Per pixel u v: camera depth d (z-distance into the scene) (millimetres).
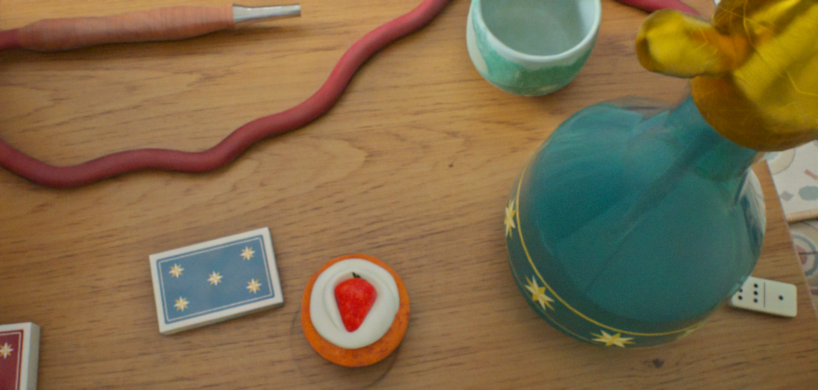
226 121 602
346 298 475
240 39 630
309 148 594
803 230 1227
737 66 284
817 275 1200
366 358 489
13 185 580
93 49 625
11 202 575
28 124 599
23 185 581
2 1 641
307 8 642
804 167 1267
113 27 605
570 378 532
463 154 594
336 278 487
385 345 491
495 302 552
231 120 603
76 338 539
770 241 571
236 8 612
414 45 630
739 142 314
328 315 481
